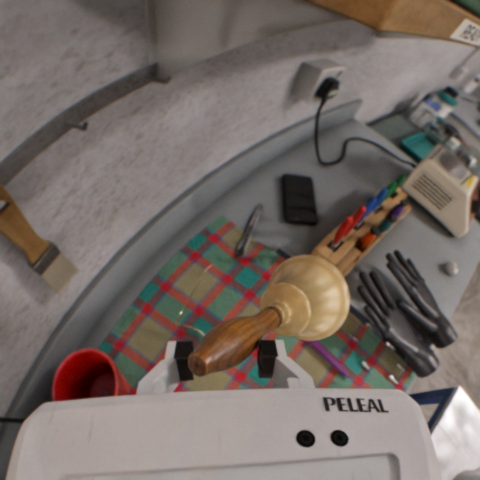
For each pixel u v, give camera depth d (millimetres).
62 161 129
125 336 403
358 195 514
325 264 214
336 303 226
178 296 425
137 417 104
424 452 127
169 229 384
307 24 57
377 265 533
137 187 257
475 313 1750
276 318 182
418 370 523
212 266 438
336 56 223
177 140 235
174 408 110
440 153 427
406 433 131
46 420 92
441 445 565
